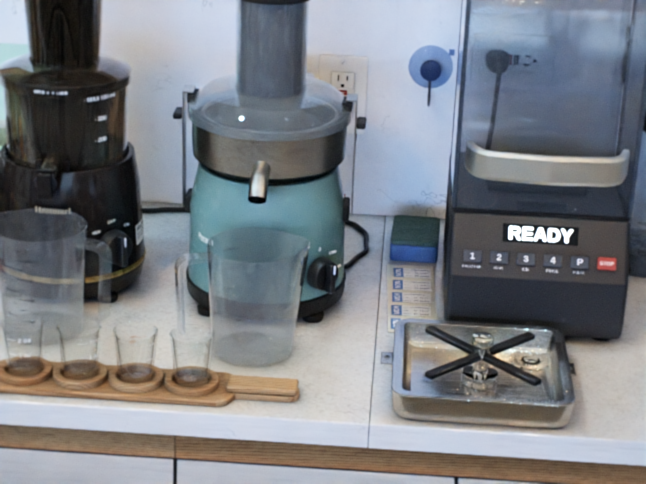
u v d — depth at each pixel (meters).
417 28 2.171
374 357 1.852
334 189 1.911
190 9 2.181
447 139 2.229
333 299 1.951
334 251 1.918
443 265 2.115
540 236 1.875
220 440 1.741
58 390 1.728
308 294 1.915
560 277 1.868
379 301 1.999
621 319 1.882
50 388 1.731
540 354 1.856
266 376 1.794
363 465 1.741
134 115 2.246
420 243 2.108
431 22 2.166
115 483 1.771
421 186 2.258
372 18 2.169
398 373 1.739
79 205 1.901
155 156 2.267
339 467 1.744
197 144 1.885
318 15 2.173
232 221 1.873
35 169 1.893
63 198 1.895
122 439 1.749
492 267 1.873
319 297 1.927
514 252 1.874
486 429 1.698
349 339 1.892
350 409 1.728
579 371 1.835
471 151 1.834
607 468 1.723
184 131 1.925
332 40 2.185
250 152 1.834
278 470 1.751
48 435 1.753
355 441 1.708
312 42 2.188
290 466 1.751
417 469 1.739
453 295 1.883
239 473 1.756
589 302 1.875
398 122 2.224
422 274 2.079
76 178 1.892
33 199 1.900
